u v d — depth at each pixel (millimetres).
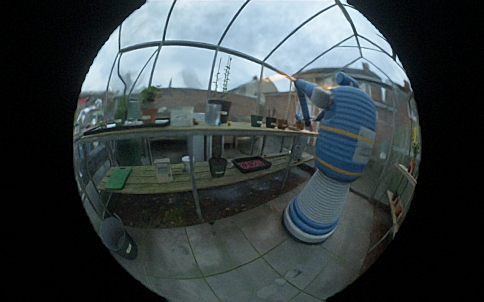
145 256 188
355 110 372
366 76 2772
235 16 490
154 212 637
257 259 468
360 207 775
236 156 2359
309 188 728
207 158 1657
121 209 406
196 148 1663
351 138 409
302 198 758
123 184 406
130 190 421
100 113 1331
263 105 7852
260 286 233
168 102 2132
